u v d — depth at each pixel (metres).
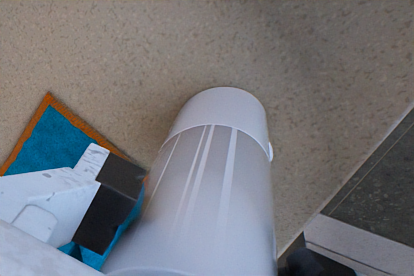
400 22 0.112
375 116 0.126
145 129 0.169
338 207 0.950
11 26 0.173
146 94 0.160
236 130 0.107
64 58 0.169
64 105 0.180
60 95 0.180
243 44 0.133
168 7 0.138
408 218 0.888
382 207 0.902
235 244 0.065
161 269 0.060
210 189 0.078
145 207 0.081
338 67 0.124
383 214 0.909
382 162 0.853
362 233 0.952
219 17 0.133
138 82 0.159
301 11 0.121
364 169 0.878
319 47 0.124
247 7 0.127
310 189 0.149
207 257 0.061
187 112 0.133
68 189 0.063
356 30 0.117
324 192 0.147
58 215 0.067
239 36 0.133
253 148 0.101
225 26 0.133
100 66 0.163
